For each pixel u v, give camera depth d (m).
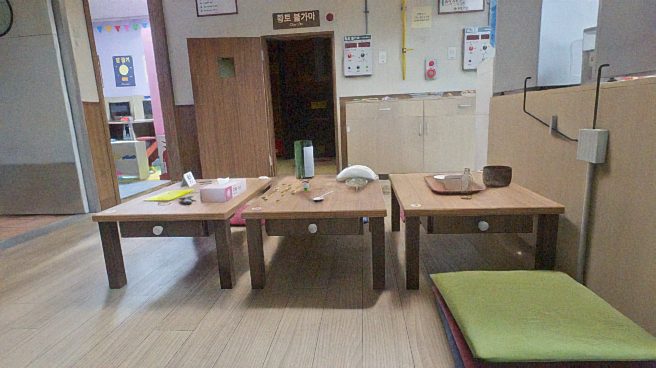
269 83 4.012
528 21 1.570
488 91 2.179
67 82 2.621
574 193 1.249
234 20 3.832
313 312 1.259
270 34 3.826
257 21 3.812
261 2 3.770
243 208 2.568
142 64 6.653
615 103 1.036
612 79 1.110
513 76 1.739
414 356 1.009
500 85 1.904
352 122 3.524
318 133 5.691
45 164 2.724
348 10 3.706
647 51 0.931
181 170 4.142
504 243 1.812
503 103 1.853
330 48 6.223
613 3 1.050
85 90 2.747
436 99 3.513
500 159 1.913
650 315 0.928
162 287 1.503
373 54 3.769
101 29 6.574
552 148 1.386
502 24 1.856
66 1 2.590
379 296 1.347
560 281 1.091
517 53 1.688
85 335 1.184
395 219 2.052
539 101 1.478
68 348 1.118
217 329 1.183
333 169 4.507
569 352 0.802
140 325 1.227
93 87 2.830
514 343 0.827
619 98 1.019
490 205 1.304
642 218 0.946
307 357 1.026
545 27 1.462
